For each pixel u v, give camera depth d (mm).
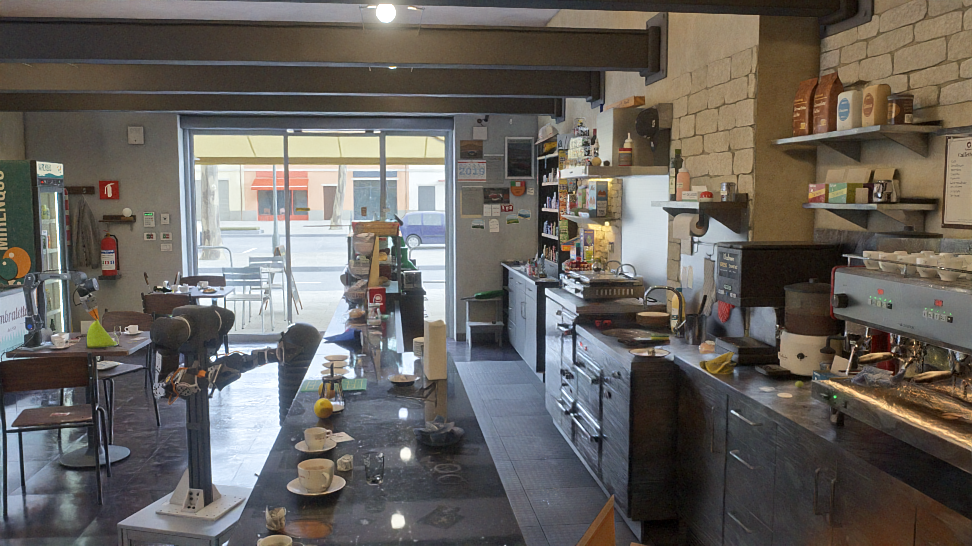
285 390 5562
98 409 4573
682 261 4523
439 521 1763
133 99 7196
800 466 2571
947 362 2348
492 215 8980
